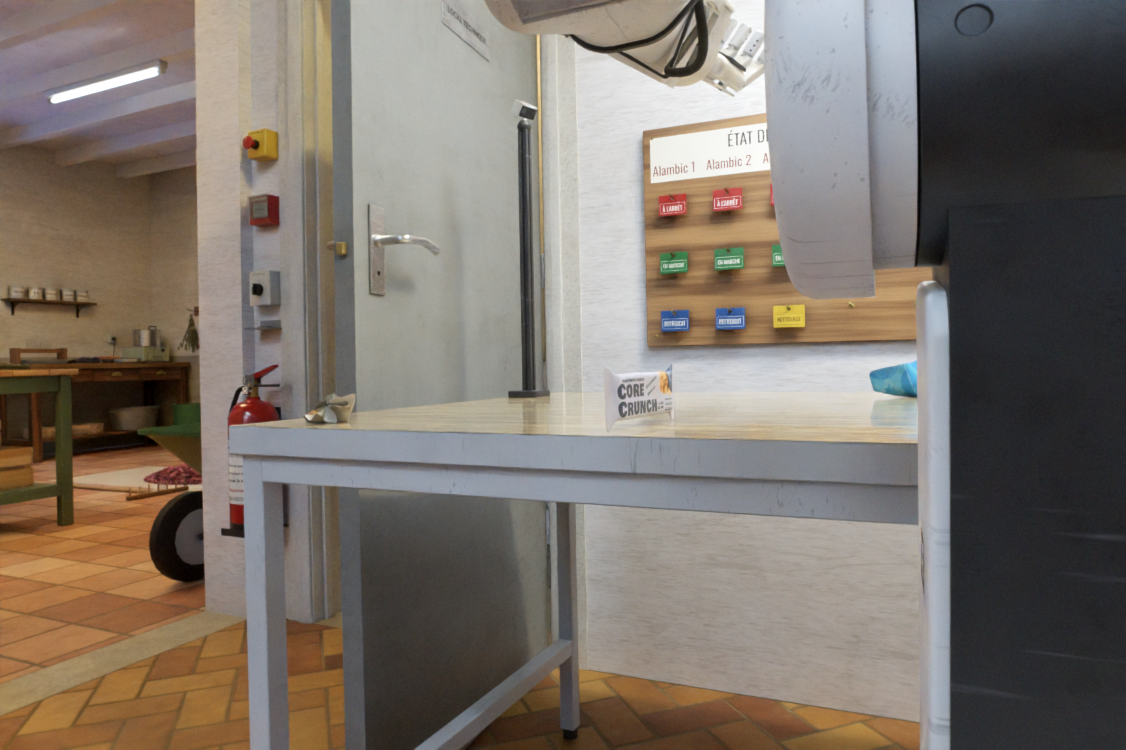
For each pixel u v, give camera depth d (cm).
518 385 185.5
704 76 74.9
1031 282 26.6
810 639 173.7
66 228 749.5
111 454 718.8
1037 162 25.2
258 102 244.6
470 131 163.1
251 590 87.2
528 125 144.1
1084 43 23.6
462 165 159.3
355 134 123.5
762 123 175.4
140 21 468.1
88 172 770.3
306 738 162.8
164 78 561.7
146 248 827.7
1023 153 25.2
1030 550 28.0
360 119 124.8
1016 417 27.5
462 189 159.2
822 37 25.5
